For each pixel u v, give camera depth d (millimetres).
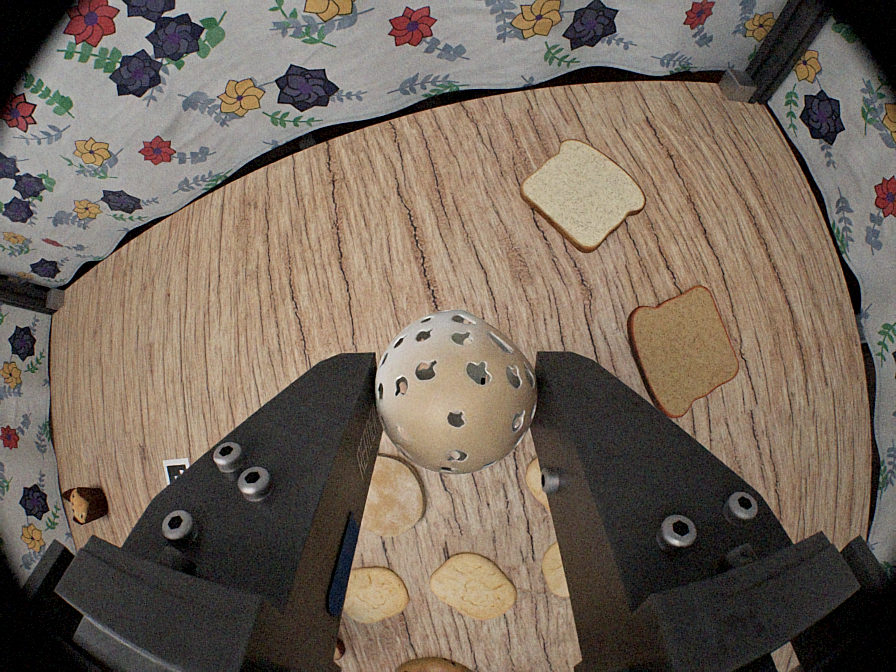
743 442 282
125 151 280
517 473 313
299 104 354
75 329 444
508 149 362
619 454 60
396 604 300
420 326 84
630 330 307
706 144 332
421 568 309
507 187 355
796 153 834
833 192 275
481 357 73
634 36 302
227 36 225
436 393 70
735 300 304
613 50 335
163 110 265
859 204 231
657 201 331
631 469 56
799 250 297
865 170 206
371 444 89
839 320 275
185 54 219
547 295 333
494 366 73
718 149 329
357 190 379
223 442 62
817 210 297
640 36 299
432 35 294
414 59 321
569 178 335
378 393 82
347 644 303
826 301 282
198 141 335
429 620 299
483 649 285
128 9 135
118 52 168
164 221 429
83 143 229
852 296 840
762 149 320
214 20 200
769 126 322
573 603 53
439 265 352
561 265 335
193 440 365
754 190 315
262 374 362
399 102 379
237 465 56
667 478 53
